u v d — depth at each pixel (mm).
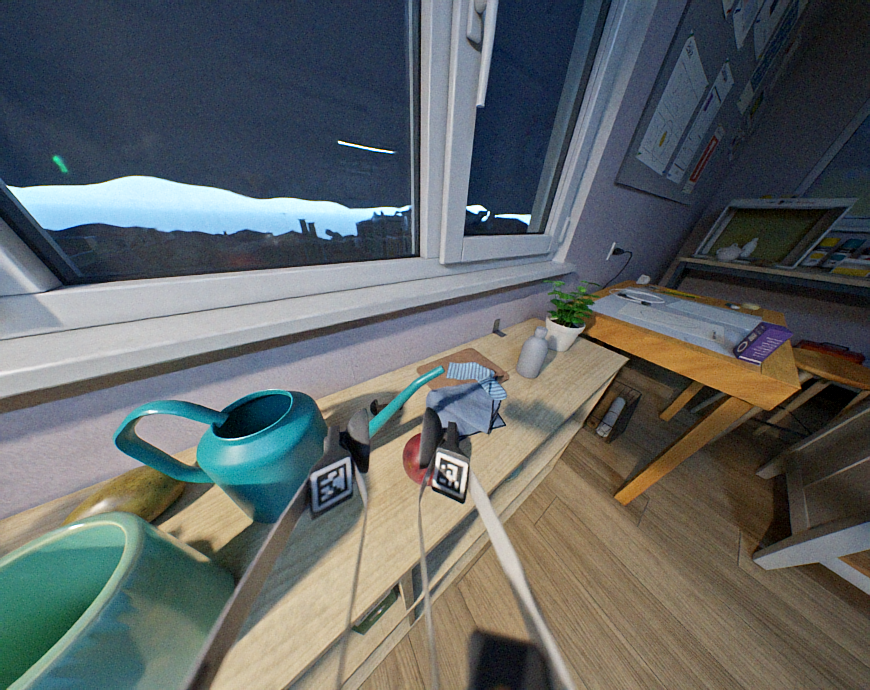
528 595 60
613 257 1088
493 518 83
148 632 144
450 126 386
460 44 336
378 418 298
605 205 805
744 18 737
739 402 594
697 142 1018
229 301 334
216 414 233
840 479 731
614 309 892
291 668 189
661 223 1330
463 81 362
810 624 680
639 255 1375
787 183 1595
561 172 661
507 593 706
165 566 157
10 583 138
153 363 253
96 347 235
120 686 135
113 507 234
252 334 297
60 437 266
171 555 165
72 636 113
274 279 354
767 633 661
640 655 617
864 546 605
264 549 65
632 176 798
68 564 156
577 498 956
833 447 829
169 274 303
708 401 1344
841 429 851
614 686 574
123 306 275
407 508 295
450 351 633
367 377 514
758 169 1673
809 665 615
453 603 683
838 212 1372
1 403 230
